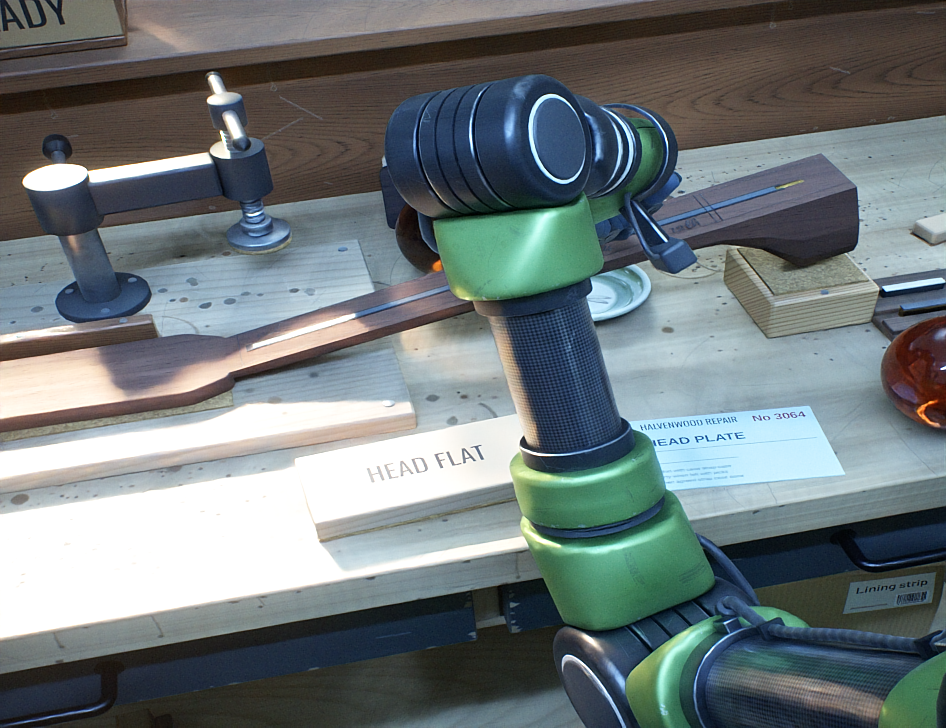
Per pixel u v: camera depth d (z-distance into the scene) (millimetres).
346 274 942
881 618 1315
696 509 736
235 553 724
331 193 1074
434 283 839
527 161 528
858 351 857
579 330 586
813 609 1284
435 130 544
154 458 780
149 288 926
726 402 818
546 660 1390
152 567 717
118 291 917
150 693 800
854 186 804
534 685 1362
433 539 725
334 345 819
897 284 893
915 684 369
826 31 1055
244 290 930
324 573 707
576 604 616
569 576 613
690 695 538
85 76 915
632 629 616
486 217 568
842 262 881
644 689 560
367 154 1051
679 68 1052
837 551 845
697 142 1115
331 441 803
